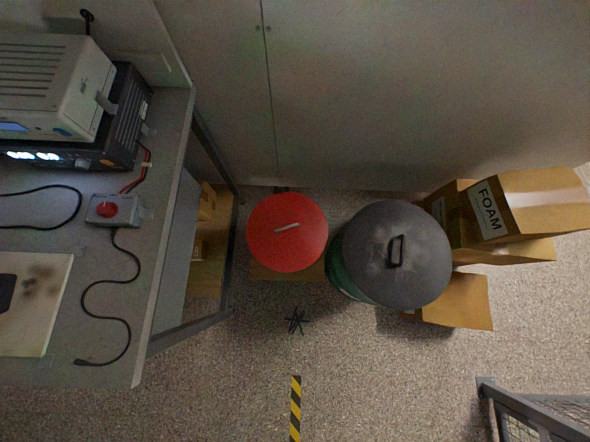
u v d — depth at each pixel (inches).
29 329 18.73
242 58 23.85
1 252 20.37
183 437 45.89
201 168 47.31
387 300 30.89
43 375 18.16
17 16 19.61
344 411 47.65
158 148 23.95
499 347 51.60
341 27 20.66
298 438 46.21
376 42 21.81
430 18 19.72
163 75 24.74
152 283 20.33
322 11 19.51
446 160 41.08
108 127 19.77
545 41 21.17
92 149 19.18
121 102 20.72
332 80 26.00
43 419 46.23
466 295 45.56
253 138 36.91
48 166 22.12
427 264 32.31
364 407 47.92
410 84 26.13
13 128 17.21
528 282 55.69
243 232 57.65
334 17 19.91
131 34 20.71
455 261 45.16
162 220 21.83
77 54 17.41
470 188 35.56
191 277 47.23
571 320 53.49
